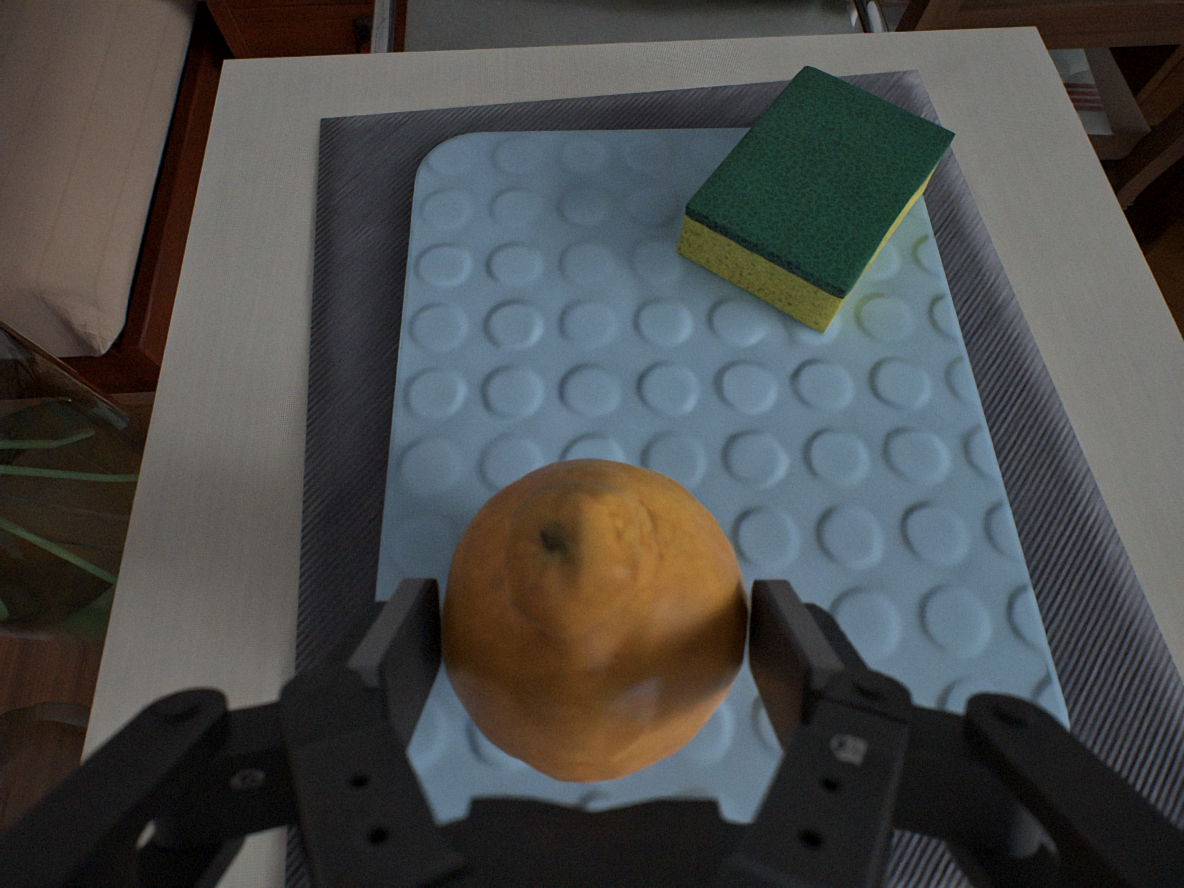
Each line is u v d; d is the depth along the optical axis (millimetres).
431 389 214
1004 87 273
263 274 236
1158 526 202
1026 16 606
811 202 213
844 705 99
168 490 205
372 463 208
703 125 263
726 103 267
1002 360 223
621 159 251
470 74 274
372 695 110
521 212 242
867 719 96
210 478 207
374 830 71
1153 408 217
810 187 216
